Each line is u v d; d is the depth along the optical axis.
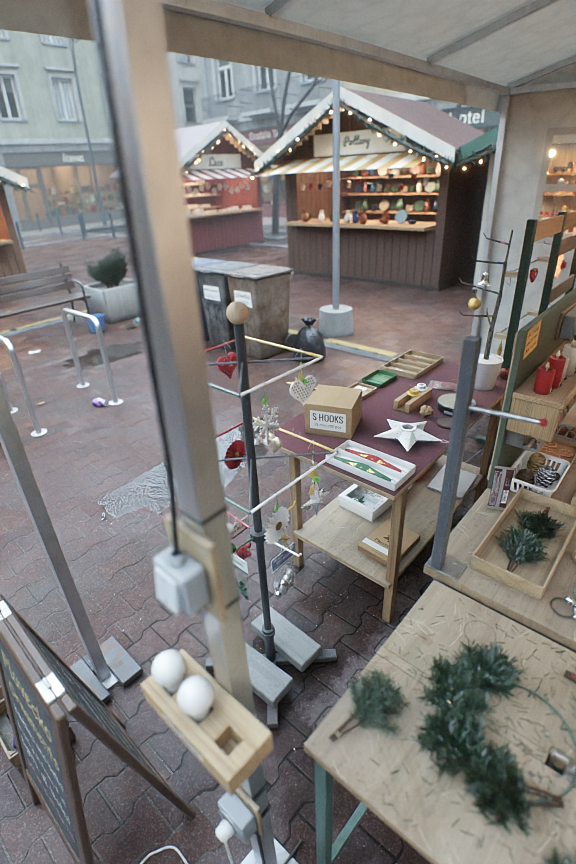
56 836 1.375
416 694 0.956
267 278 4.628
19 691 1.128
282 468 3.157
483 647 0.989
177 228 0.453
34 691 0.970
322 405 1.871
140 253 0.461
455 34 2.095
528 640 1.051
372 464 1.700
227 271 4.868
